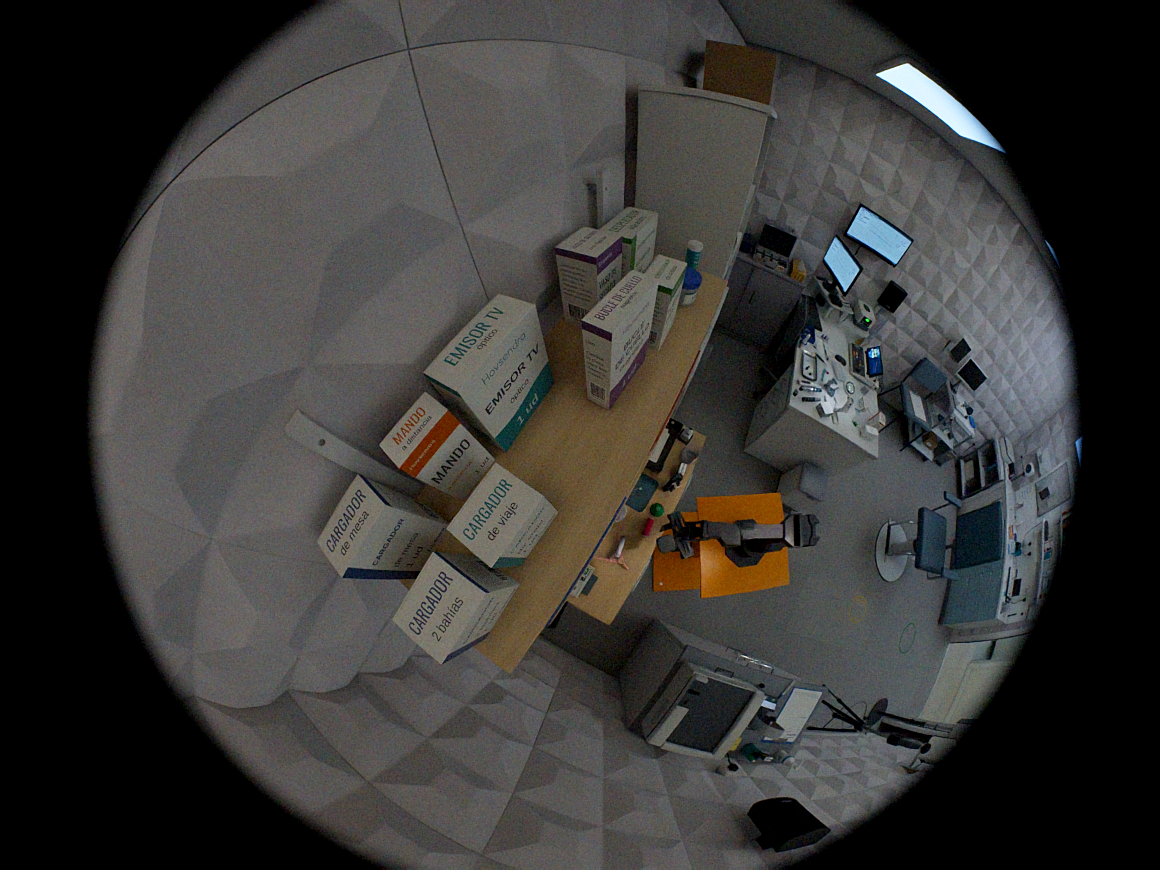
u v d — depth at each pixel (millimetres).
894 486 1725
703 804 277
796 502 1675
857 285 1600
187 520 86
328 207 136
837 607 1367
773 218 1699
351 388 271
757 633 1408
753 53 251
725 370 2419
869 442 1242
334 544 215
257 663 141
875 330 1425
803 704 635
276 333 165
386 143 143
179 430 73
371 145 130
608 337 302
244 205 73
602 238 401
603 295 455
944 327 1130
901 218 919
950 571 703
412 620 208
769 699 679
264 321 149
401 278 270
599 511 372
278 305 153
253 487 172
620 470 397
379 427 336
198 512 100
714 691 678
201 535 105
